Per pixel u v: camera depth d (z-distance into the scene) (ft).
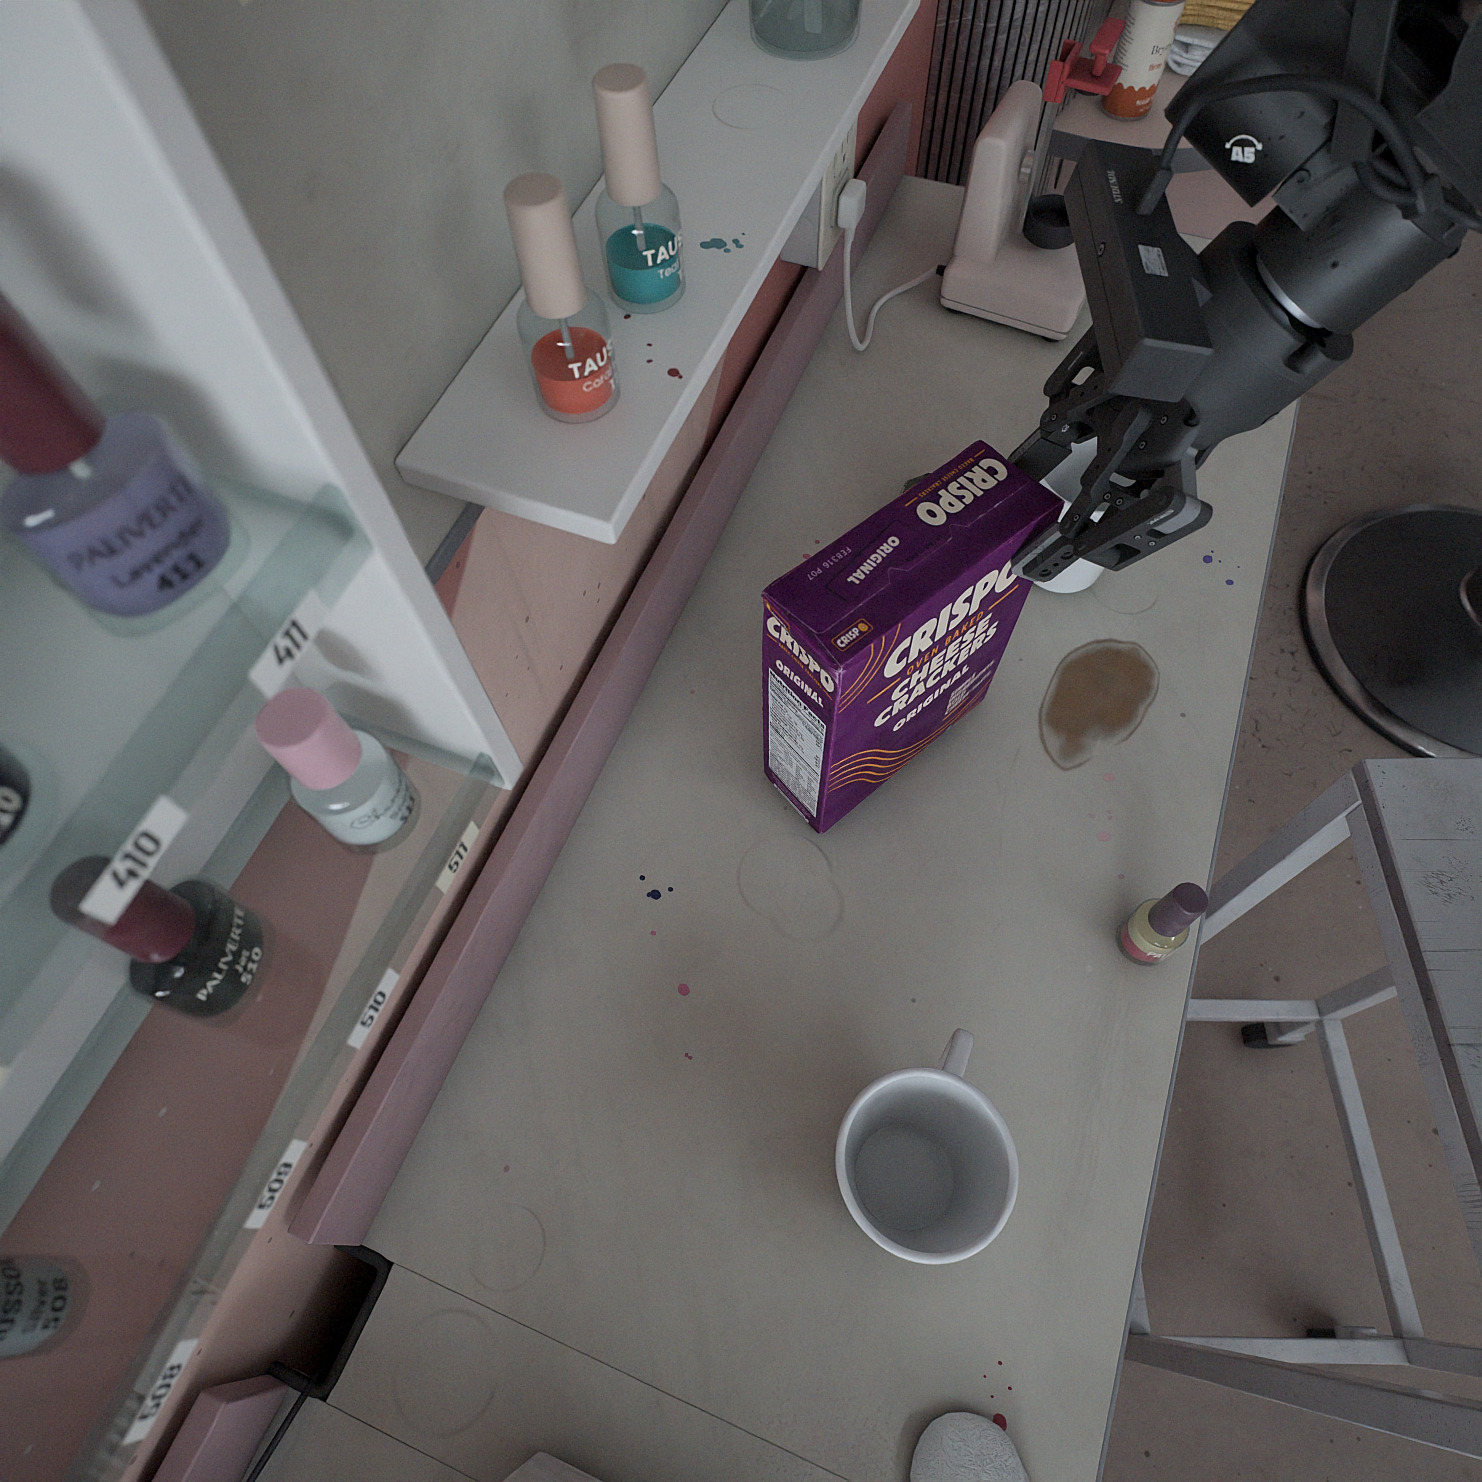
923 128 3.614
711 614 2.448
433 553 1.368
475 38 1.115
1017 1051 1.943
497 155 1.220
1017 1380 1.690
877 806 2.195
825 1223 1.810
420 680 1.014
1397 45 1.077
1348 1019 4.689
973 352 2.852
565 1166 1.867
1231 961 4.832
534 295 1.094
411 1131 1.863
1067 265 2.790
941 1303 1.746
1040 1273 1.764
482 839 1.940
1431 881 2.012
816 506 2.600
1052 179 4.006
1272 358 1.298
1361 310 1.259
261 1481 1.652
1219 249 1.309
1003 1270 1.768
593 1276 1.780
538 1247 1.804
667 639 2.404
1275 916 4.930
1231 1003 4.089
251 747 1.127
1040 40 3.330
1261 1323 4.125
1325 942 4.863
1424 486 6.183
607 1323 1.746
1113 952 2.029
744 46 1.619
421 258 1.147
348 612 0.934
